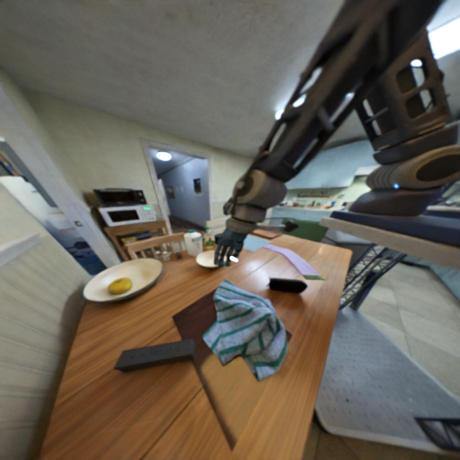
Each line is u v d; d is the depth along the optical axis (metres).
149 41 0.608
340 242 1.158
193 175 2.631
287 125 0.144
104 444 0.183
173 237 0.860
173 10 0.507
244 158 2.467
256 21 0.541
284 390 0.232
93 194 1.317
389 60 0.108
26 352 0.241
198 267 0.626
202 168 2.297
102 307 0.406
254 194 0.165
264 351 0.273
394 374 0.535
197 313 0.382
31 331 0.265
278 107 1.078
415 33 0.096
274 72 0.768
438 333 0.808
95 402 0.220
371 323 0.746
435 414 0.437
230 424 0.197
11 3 0.485
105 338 0.318
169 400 0.221
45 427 0.218
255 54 0.668
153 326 0.346
